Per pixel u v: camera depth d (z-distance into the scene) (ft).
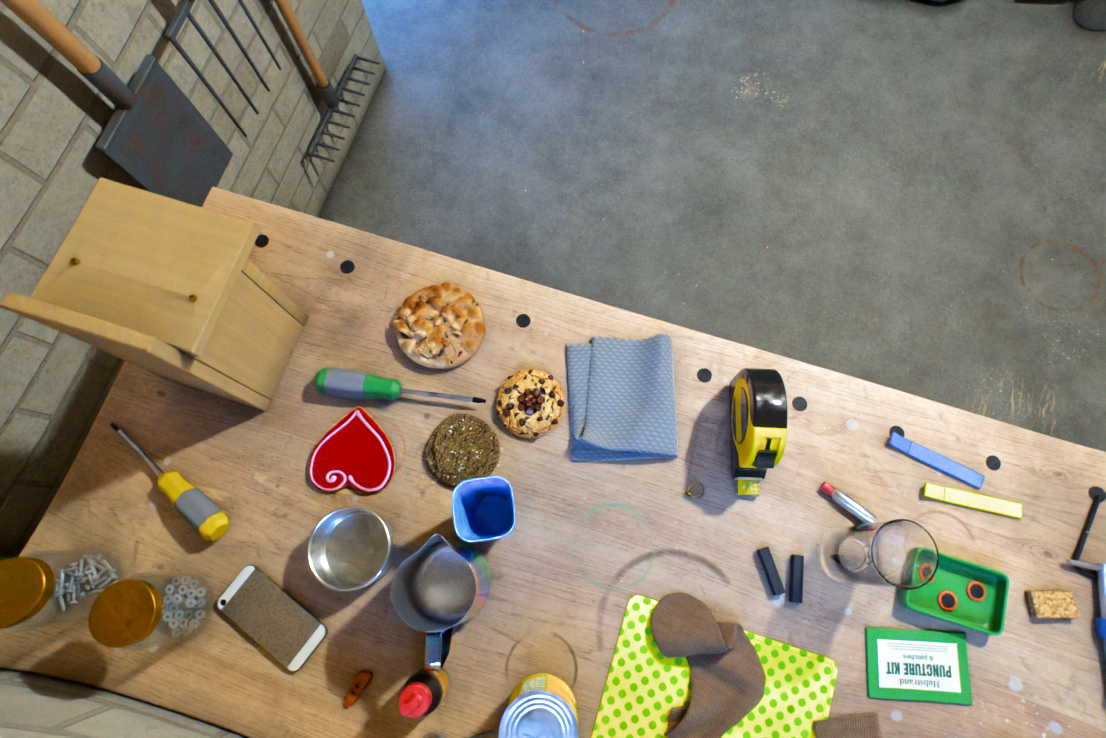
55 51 3.281
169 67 3.884
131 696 2.392
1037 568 2.506
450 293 2.711
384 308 2.765
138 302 2.050
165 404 2.660
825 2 6.688
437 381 2.686
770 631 2.448
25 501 3.837
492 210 6.087
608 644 2.435
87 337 2.032
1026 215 6.086
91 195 2.143
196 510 2.444
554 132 6.295
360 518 2.526
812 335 5.786
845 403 2.666
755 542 2.528
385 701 2.386
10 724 2.096
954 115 6.355
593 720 2.371
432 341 2.625
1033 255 5.984
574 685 2.400
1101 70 6.453
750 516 2.552
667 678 2.401
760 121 6.329
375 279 2.798
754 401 2.308
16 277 3.376
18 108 3.194
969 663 2.420
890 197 6.128
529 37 6.566
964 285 5.908
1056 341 5.777
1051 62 6.491
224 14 4.180
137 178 3.665
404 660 2.421
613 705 2.379
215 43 4.175
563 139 6.276
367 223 6.050
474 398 2.610
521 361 2.708
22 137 3.232
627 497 2.569
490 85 6.424
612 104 6.373
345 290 2.785
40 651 2.430
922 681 2.391
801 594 2.446
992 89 6.428
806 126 6.316
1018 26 6.598
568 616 2.459
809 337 5.781
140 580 2.169
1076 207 6.105
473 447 2.571
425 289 2.727
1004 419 5.600
